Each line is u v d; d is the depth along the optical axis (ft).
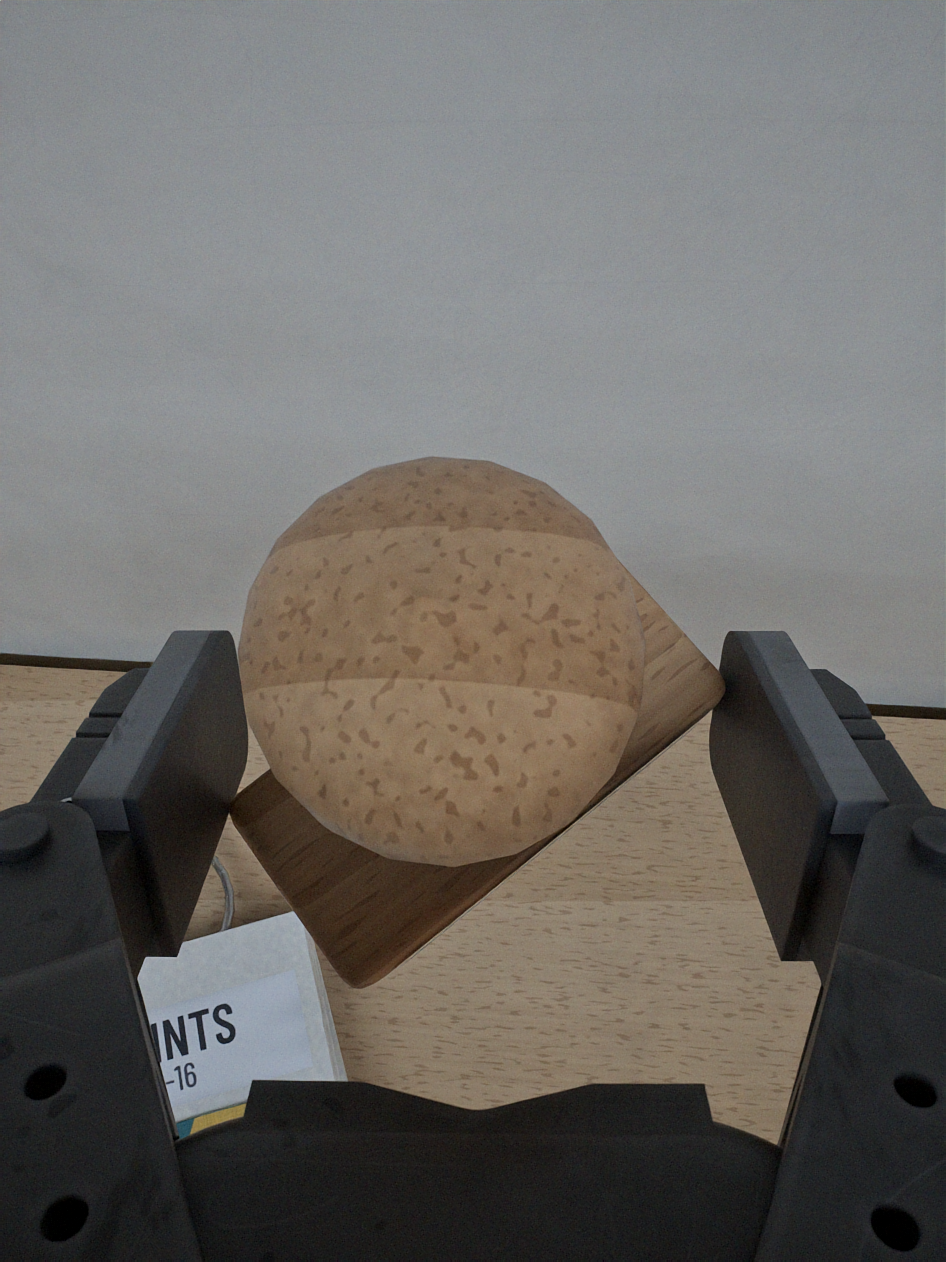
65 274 0.545
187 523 0.793
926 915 0.232
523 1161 0.181
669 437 0.641
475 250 0.509
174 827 0.315
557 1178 0.177
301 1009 0.809
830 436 0.627
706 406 0.610
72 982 0.196
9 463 0.729
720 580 0.812
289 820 0.371
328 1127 0.191
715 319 0.541
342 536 0.201
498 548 0.194
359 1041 0.846
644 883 0.904
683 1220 0.170
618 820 0.933
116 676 1.021
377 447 0.677
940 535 0.722
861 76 0.404
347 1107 0.195
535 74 0.416
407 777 0.190
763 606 0.848
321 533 0.205
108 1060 0.179
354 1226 0.170
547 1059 0.835
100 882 0.245
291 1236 0.168
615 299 0.533
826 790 0.283
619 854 0.918
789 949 0.311
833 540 0.741
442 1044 0.843
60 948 0.225
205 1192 0.175
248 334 0.581
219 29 0.407
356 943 0.357
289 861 0.367
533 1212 0.172
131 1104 0.171
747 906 0.891
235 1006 0.811
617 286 0.524
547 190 0.471
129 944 0.287
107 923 0.232
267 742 0.206
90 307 0.569
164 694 0.335
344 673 0.190
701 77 0.411
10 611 0.981
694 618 0.879
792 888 0.303
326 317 0.563
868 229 0.476
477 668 0.185
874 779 0.287
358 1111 0.194
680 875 0.907
